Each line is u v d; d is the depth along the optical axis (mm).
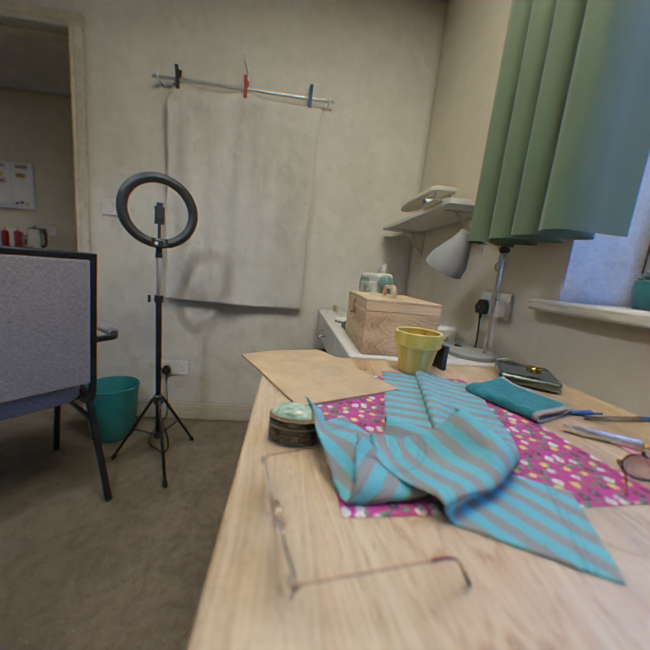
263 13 1489
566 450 403
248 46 1509
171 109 1486
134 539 1012
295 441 352
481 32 1220
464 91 1315
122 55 1473
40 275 861
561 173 599
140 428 1663
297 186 1602
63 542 980
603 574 226
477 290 1117
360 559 223
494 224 786
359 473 283
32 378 927
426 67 1592
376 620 184
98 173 1555
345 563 219
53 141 2895
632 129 583
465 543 245
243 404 1842
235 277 1632
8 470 1268
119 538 1011
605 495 318
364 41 1547
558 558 236
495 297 875
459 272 958
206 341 1755
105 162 1549
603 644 183
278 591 196
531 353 851
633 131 584
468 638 179
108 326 1145
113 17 1443
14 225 2997
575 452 400
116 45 1463
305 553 224
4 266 793
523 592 210
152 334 1723
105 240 1615
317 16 1510
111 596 839
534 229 692
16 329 856
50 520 1054
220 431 1705
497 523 265
